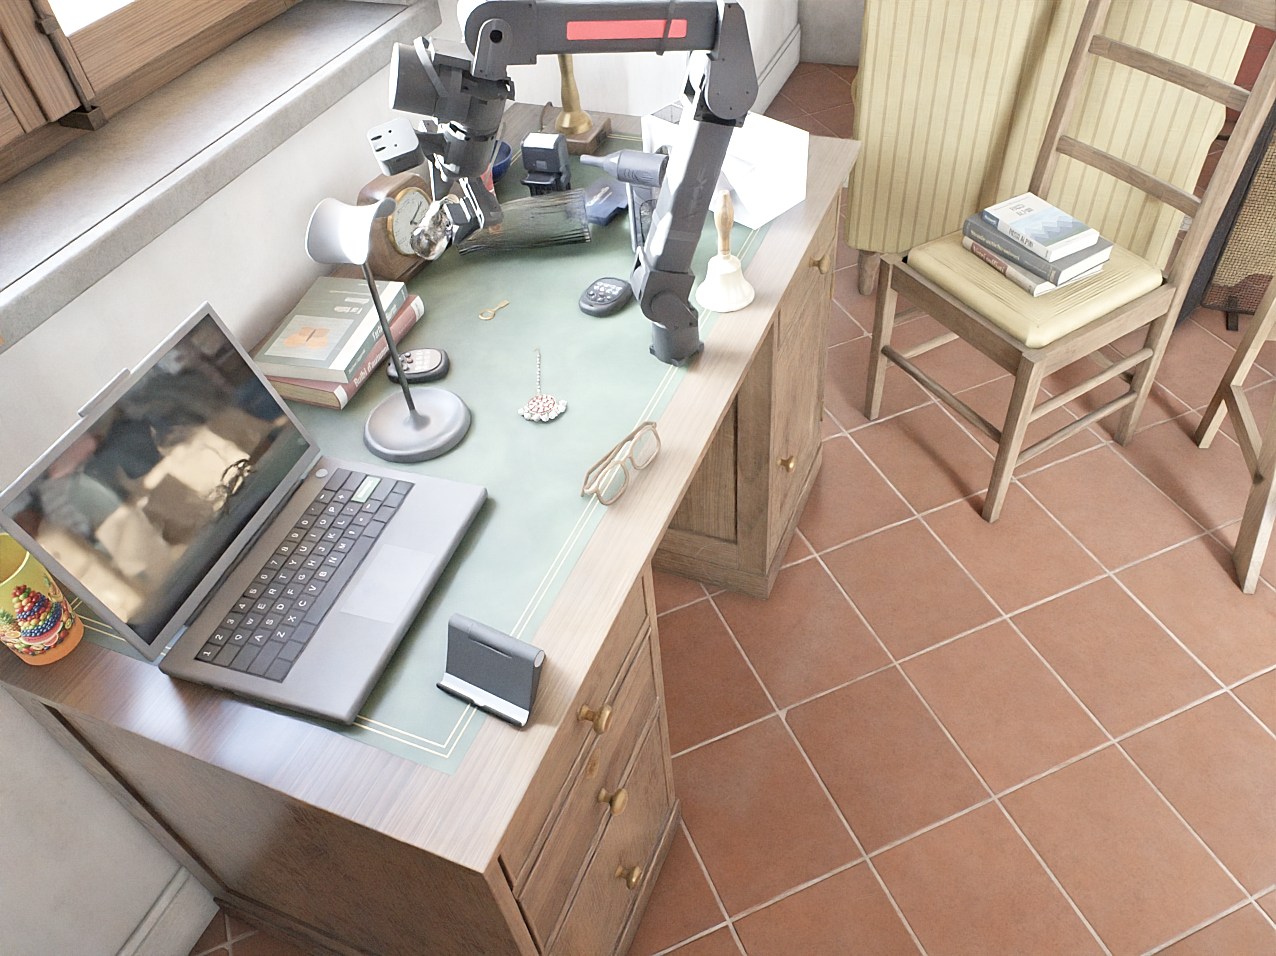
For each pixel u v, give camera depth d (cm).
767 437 163.3
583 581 102.5
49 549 87.6
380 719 92.5
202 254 126.4
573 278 142.5
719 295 133.5
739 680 182.4
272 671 95.0
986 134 216.8
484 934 103.7
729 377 124.2
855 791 165.3
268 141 128.6
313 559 104.9
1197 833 156.1
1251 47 299.8
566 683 93.8
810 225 148.0
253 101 131.7
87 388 115.0
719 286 133.0
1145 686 175.2
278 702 93.0
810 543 204.5
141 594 95.2
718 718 177.0
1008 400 230.9
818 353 187.8
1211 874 151.4
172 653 97.6
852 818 162.0
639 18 95.1
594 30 95.0
